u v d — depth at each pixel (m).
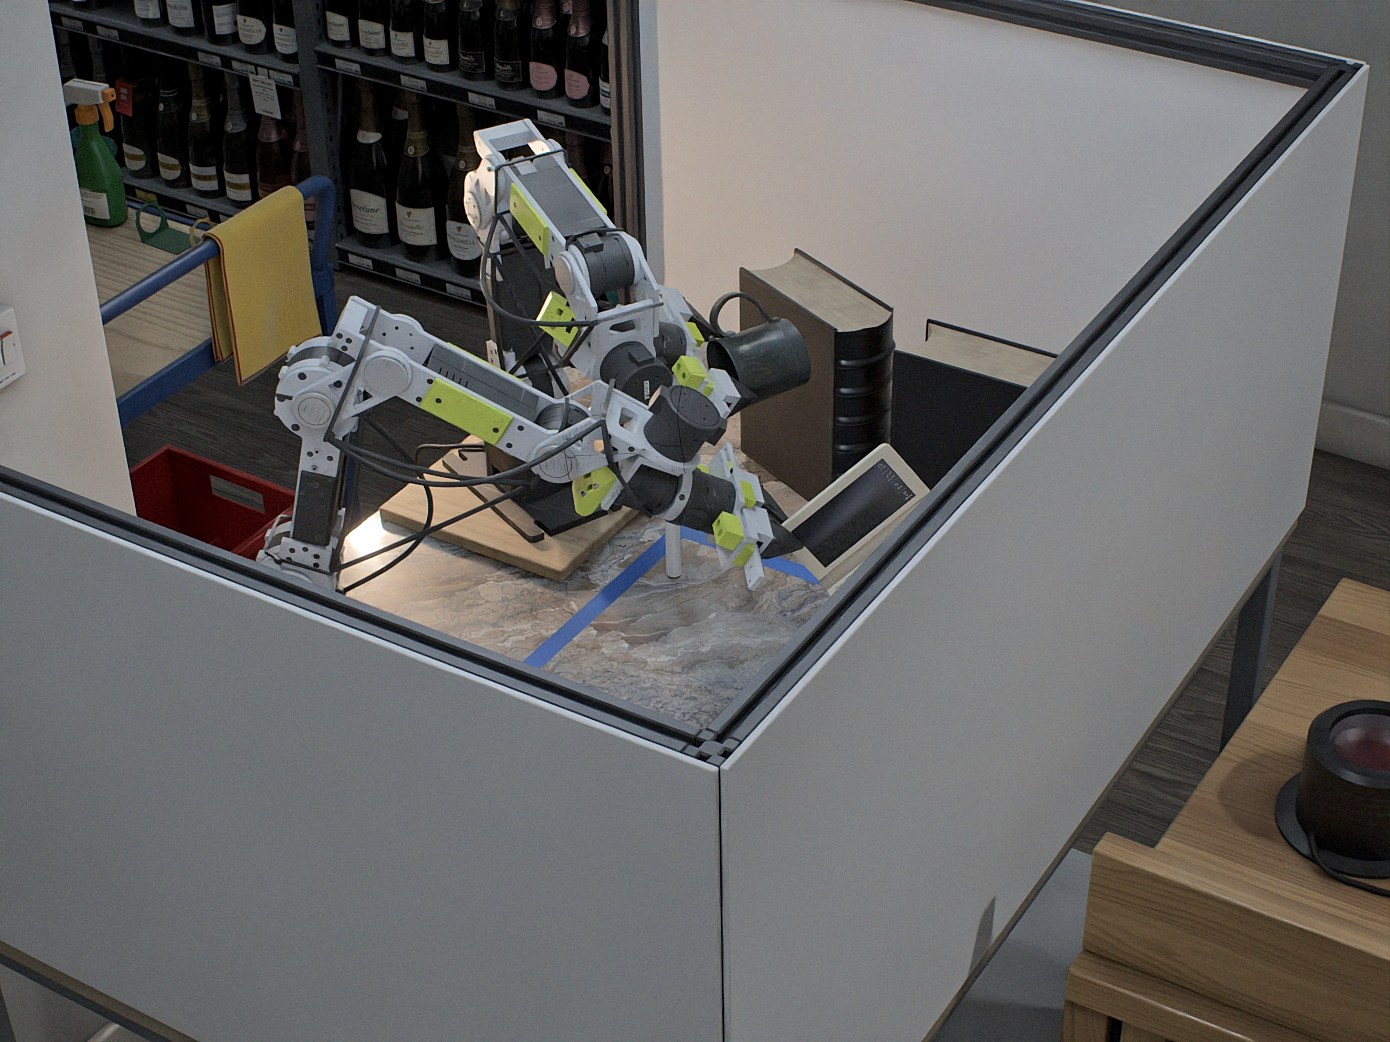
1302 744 2.429
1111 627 2.290
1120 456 2.155
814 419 2.797
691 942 1.713
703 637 2.661
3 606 1.967
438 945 1.883
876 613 1.756
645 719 1.654
